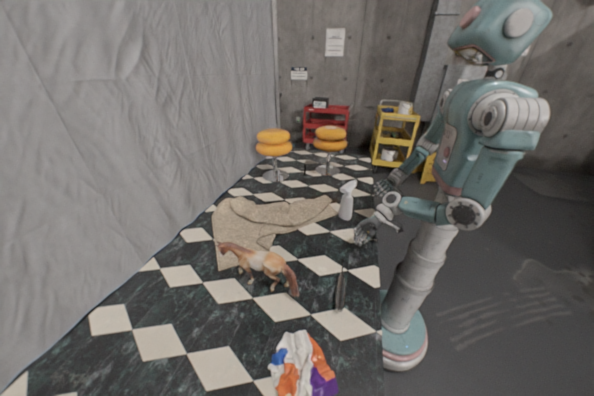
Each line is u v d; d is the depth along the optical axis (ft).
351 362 1.341
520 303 3.995
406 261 2.611
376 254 2.202
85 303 1.548
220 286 1.839
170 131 2.124
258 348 1.411
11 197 1.098
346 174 3.948
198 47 2.308
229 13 2.677
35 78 1.107
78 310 1.504
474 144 1.568
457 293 4.240
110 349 1.356
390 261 5.037
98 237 1.572
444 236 2.122
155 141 1.981
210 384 1.221
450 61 9.422
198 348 1.395
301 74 11.558
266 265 1.597
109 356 1.320
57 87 1.214
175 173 2.262
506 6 1.134
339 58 10.667
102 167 1.548
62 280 1.387
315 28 10.254
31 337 1.236
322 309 1.671
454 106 1.642
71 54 1.253
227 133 3.124
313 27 10.254
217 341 1.441
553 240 5.639
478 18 1.271
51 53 1.162
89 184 1.462
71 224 1.391
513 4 1.121
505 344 3.347
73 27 1.231
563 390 2.761
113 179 1.644
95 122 1.455
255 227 2.549
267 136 3.187
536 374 2.952
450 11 7.789
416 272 2.481
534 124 1.108
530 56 8.472
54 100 1.207
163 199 2.173
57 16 1.154
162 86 1.947
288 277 1.638
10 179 1.085
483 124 1.318
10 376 1.160
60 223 1.333
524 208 7.125
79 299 1.505
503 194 8.014
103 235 1.606
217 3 2.461
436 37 8.336
